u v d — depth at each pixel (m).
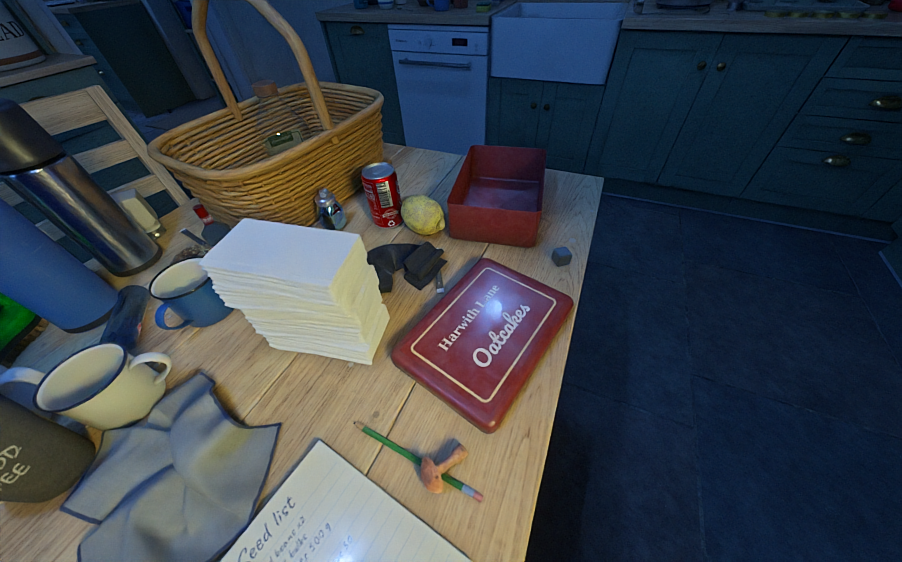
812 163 1.504
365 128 0.710
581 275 0.559
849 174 1.485
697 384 1.193
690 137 1.624
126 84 3.182
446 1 1.699
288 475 0.368
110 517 0.335
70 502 0.334
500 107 1.902
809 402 1.131
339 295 0.353
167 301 0.466
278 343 0.480
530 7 1.872
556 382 0.429
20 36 1.353
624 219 1.878
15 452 0.316
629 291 1.509
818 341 1.290
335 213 0.645
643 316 1.409
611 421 1.117
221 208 0.624
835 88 1.315
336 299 0.347
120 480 0.355
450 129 2.082
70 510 0.331
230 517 0.342
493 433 0.389
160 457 0.374
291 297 0.361
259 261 0.357
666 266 1.607
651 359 1.269
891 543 0.871
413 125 2.170
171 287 0.511
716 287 1.502
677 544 0.889
